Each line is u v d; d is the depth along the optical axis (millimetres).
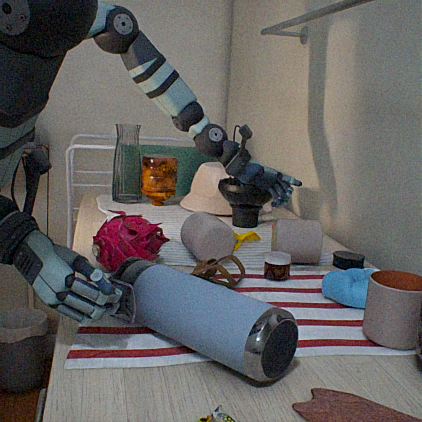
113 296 580
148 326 645
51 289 563
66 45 416
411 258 885
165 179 1351
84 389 525
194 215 962
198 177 1370
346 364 610
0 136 462
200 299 588
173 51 2101
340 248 1101
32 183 600
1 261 585
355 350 644
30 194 601
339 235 1155
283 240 931
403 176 910
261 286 848
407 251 897
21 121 463
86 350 602
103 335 643
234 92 2079
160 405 507
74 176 2127
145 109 2129
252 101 1830
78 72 2041
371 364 614
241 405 516
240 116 1986
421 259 856
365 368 603
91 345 615
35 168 596
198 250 908
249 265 948
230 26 2127
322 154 1248
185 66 2125
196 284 612
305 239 935
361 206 1059
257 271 918
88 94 2067
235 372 578
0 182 529
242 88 1962
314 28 1298
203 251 911
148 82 1043
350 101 1107
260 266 946
